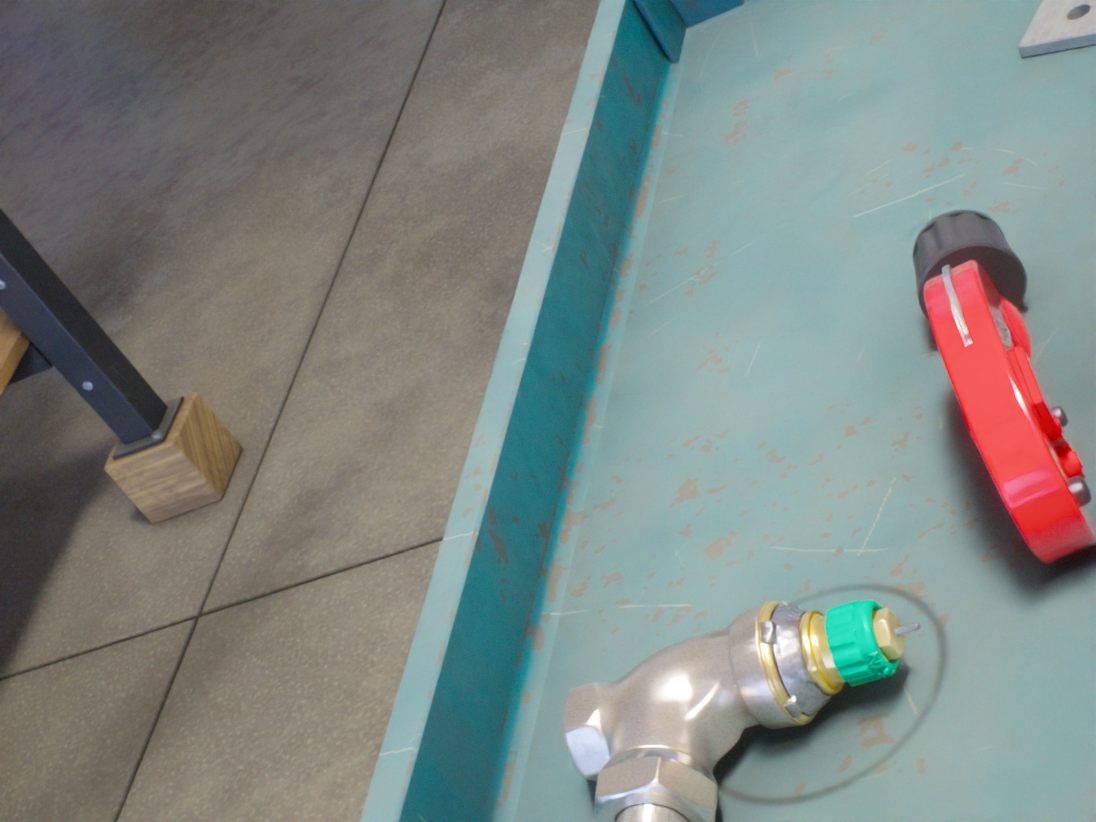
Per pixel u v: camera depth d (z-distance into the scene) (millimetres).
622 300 687
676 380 637
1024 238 597
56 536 2706
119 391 2488
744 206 692
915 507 536
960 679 483
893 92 696
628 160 735
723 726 491
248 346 2824
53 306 2430
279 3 3812
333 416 2554
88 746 2293
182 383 2847
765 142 717
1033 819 443
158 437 2509
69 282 3339
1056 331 559
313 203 3064
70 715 2361
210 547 2475
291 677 2184
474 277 2629
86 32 4318
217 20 3927
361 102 3255
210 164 3398
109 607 2496
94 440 2859
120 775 2217
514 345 630
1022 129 639
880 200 651
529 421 613
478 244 2690
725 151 727
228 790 2095
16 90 4273
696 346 645
